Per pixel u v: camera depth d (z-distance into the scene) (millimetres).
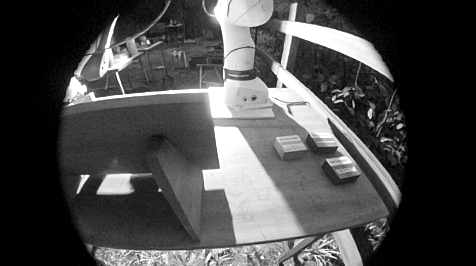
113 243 264
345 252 603
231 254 892
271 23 1332
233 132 523
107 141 134
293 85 1055
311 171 404
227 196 349
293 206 333
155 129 118
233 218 313
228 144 478
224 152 452
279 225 303
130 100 84
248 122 568
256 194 354
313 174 397
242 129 536
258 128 542
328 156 446
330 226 298
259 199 345
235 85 566
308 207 330
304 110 643
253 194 354
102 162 223
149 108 87
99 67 342
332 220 307
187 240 280
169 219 308
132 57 1717
